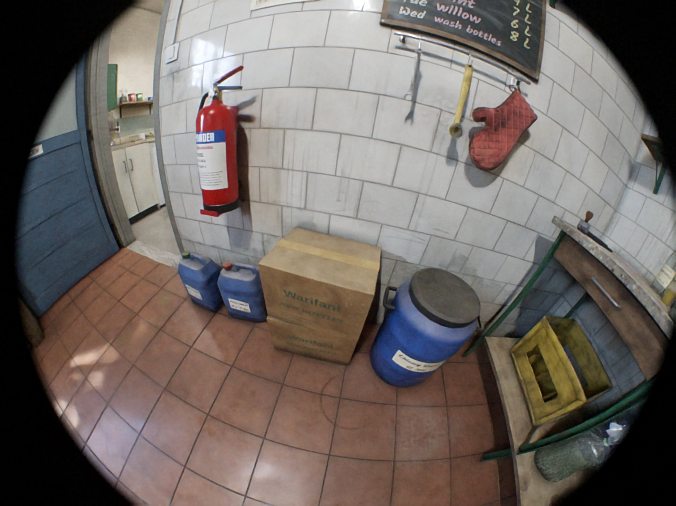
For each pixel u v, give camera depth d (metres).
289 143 0.614
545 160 0.476
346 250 0.699
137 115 1.299
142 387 0.476
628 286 0.186
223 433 0.475
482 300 0.881
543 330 0.552
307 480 0.403
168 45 0.350
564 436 0.215
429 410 0.675
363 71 0.453
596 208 0.487
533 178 0.526
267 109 0.548
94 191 0.735
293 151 0.629
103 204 0.913
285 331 0.734
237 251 0.925
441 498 0.338
